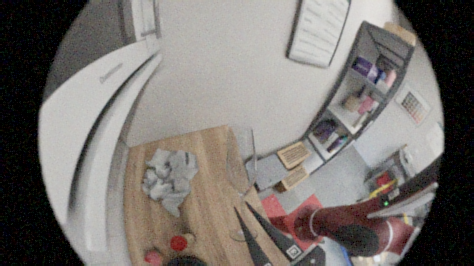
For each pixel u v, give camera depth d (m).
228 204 0.401
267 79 0.536
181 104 0.469
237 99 0.569
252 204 0.408
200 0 0.196
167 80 0.364
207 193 0.419
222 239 0.311
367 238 0.109
